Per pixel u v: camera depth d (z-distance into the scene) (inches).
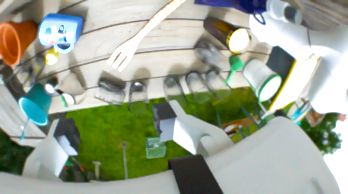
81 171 118.37
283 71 20.95
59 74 12.15
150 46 13.74
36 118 11.68
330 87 4.16
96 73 14.21
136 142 93.11
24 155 35.38
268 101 99.39
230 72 19.32
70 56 11.28
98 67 13.73
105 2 8.57
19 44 3.91
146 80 17.10
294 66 16.60
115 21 10.50
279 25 8.70
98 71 14.11
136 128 80.39
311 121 316.84
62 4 6.42
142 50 13.87
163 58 15.26
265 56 18.04
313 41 4.96
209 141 1.98
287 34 8.04
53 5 5.84
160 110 2.71
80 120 62.04
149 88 18.21
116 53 12.86
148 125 79.01
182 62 16.26
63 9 7.18
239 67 17.28
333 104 4.08
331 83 3.96
